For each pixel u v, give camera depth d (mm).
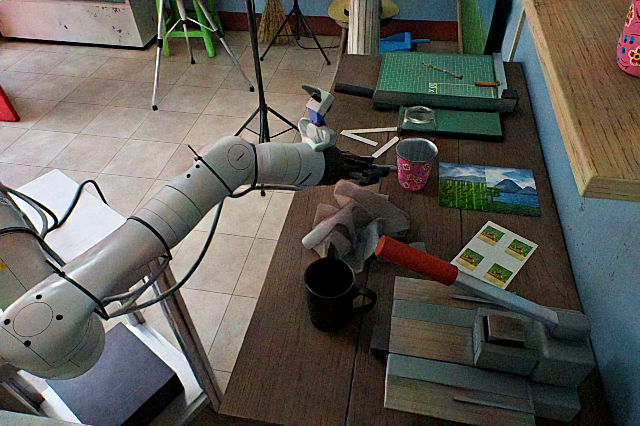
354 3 2055
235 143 656
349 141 1125
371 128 1162
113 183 2254
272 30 3252
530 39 1316
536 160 1048
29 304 515
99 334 567
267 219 2042
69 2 3131
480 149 1085
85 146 2483
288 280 825
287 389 682
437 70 1302
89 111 2737
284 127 2560
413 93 1167
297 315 772
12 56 3279
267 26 3443
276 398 673
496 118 1134
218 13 3448
